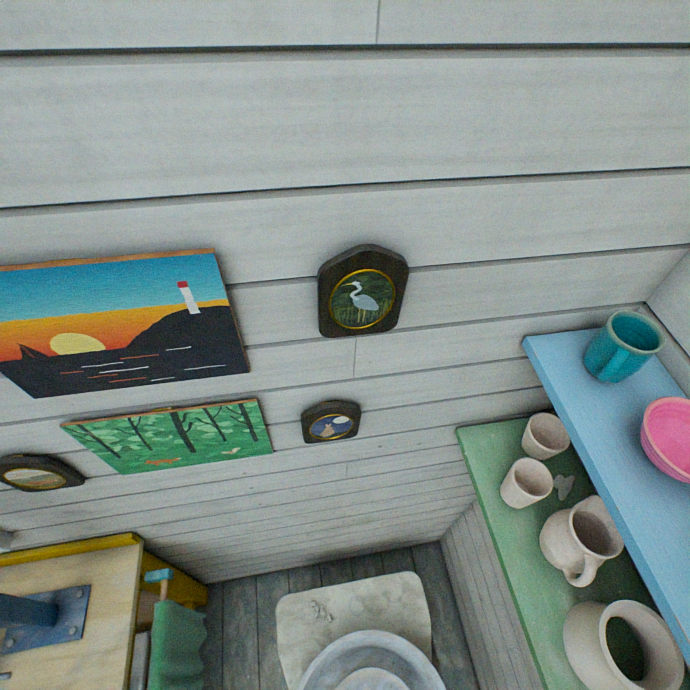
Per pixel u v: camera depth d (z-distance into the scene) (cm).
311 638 143.0
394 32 31.8
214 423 71.5
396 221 46.2
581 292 62.6
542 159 43.0
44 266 40.6
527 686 125.1
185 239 43.2
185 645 124.1
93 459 76.8
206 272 44.8
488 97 37.0
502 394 85.5
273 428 79.5
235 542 139.0
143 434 70.3
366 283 50.2
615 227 52.8
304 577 189.4
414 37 32.3
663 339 56.8
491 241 51.1
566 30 33.7
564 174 45.6
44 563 111.4
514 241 51.7
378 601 150.6
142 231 41.5
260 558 164.2
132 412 66.8
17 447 68.9
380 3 30.1
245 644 173.3
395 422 86.9
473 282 56.5
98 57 30.0
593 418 58.9
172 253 42.5
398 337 63.4
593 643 64.2
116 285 44.1
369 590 152.6
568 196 47.5
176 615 118.3
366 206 43.9
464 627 177.5
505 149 41.4
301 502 117.6
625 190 48.3
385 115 36.7
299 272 49.6
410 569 193.2
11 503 85.4
